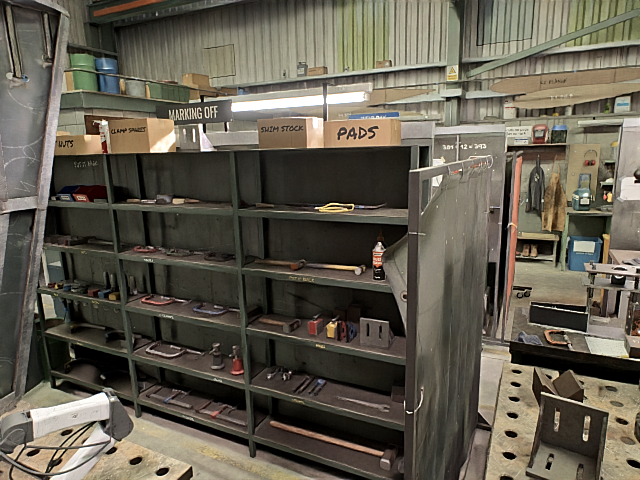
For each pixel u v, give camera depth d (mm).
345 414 2297
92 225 3318
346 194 2335
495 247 4663
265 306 2689
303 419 2771
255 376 2882
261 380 2610
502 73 7024
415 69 7569
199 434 2907
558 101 6530
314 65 8394
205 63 9480
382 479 2274
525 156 6882
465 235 1857
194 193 2805
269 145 2202
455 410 1999
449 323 1565
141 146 2592
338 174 2332
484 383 3448
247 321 2505
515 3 6722
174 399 3043
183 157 2787
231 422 2766
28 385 3420
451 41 6686
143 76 10350
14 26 1816
